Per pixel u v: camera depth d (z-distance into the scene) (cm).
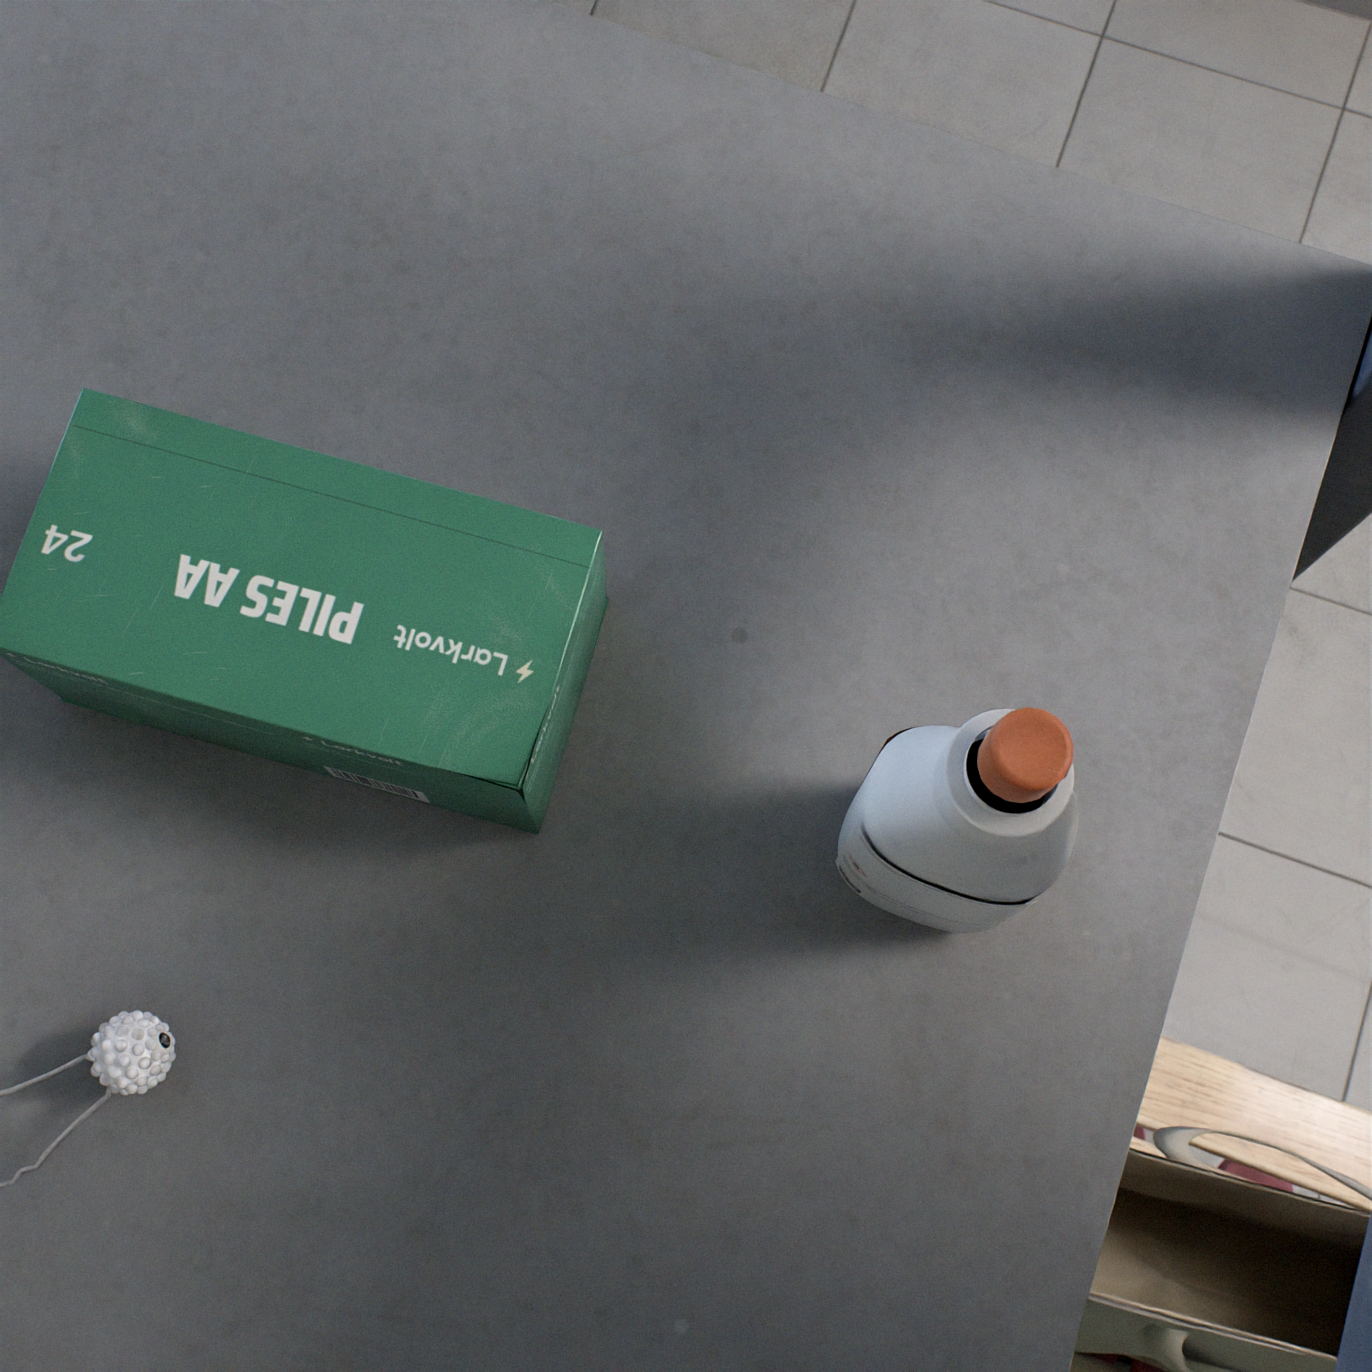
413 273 49.3
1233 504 48.0
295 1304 42.9
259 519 41.7
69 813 45.6
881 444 48.3
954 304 49.3
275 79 50.6
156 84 50.5
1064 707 46.6
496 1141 43.8
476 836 45.6
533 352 48.8
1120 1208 148.8
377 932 45.0
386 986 44.7
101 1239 43.2
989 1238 43.4
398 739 40.5
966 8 226.6
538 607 41.3
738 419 48.4
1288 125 223.2
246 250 49.4
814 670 46.7
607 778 46.0
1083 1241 43.4
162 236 49.4
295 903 45.1
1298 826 202.4
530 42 51.0
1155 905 45.4
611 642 46.9
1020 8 226.7
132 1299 42.9
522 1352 42.7
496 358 48.7
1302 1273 147.8
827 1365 42.7
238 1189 43.5
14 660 42.1
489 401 48.4
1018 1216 43.6
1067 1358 42.8
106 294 49.0
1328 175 221.6
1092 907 45.4
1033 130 222.7
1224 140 222.6
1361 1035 197.1
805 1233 43.4
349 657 40.9
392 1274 43.1
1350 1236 141.0
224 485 41.9
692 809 45.8
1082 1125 44.1
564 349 48.8
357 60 50.8
